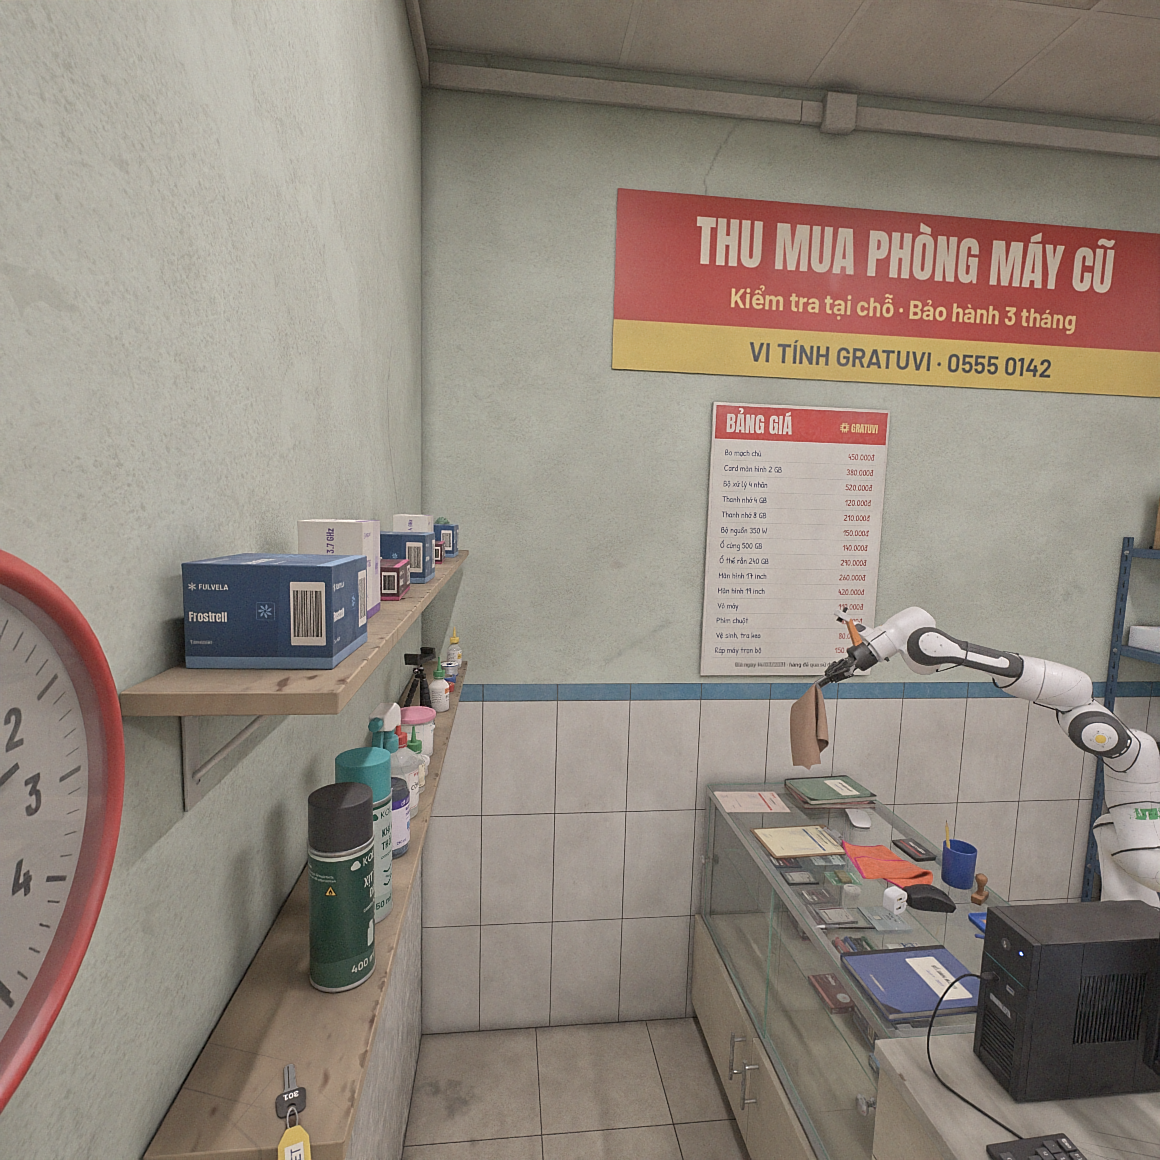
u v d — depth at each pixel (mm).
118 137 445
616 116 1998
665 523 2156
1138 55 1873
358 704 1205
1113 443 2305
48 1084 390
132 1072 479
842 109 2028
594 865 2262
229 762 641
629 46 1890
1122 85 2003
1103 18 1737
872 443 2191
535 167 1988
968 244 2160
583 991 2311
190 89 544
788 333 2125
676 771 2258
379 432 1365
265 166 712
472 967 2254
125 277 456
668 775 2256
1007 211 2169
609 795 2240
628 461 2120
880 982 1296
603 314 2059
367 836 660
